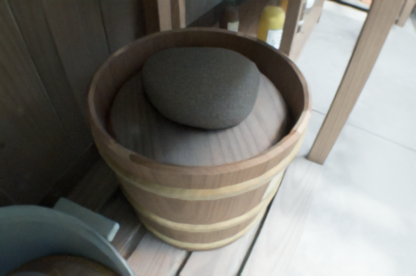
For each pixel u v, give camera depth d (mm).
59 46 482
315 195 694
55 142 565
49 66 481
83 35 528
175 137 384
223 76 347
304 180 677
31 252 348
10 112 433
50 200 607
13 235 306
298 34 1080
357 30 1394
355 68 495
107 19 574
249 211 434
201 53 380
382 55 1224
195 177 294
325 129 633
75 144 630
